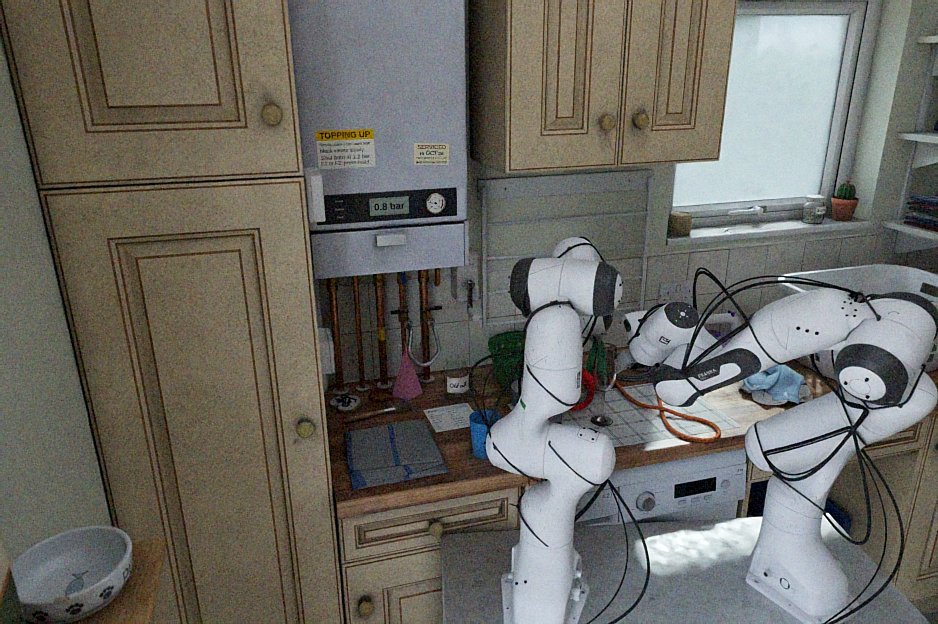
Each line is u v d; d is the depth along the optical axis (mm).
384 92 1561
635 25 1649
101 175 1207
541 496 1377
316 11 1469
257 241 1320
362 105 1557
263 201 1295
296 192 1307
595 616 1401
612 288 1280
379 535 1612
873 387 1080
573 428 1341
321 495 1534
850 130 2428
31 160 1186
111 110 1184
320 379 1445
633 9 1635
